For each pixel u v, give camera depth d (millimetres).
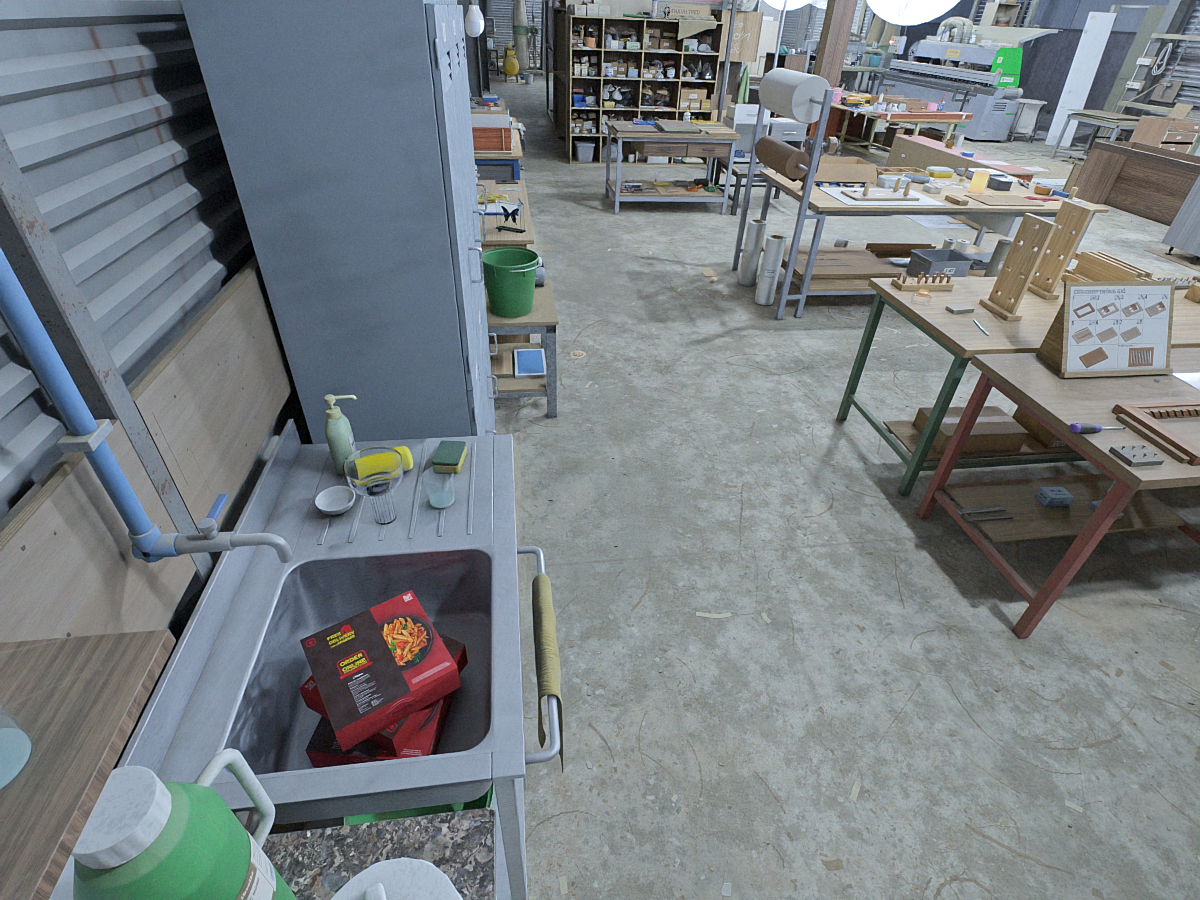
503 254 2946
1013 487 2593
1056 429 1975
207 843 558
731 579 2350
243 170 1247
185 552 878
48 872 394
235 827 605
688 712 1896
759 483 2840
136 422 919
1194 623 2254
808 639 2136
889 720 1897
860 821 1653
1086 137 13000
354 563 1248
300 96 1185
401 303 1463
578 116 8560
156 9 1161
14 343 819
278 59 1145
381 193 1311
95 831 495
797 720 1887
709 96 8466
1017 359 2255
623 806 1663
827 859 1574
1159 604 2324
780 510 2690
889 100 9191
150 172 1119
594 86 8366
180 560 1018
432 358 1560
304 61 1153
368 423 1648
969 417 2353
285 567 1208
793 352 3966
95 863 495
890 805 1690
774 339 4115
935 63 13373
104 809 509
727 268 5232
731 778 1735
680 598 2265
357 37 1143
